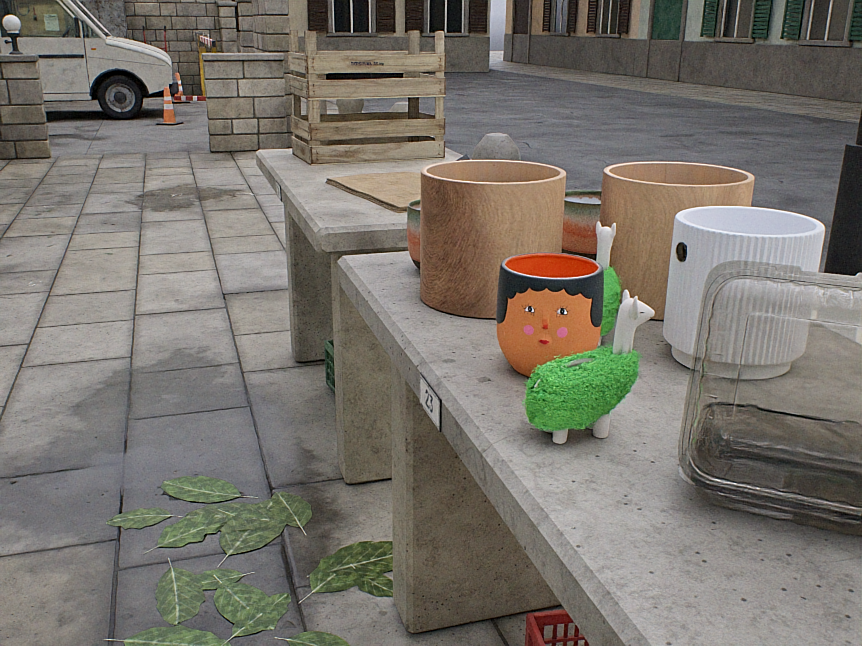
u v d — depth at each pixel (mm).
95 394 3073
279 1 8557
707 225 1291
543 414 988
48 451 2666
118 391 3100
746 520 859
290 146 9055
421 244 1493
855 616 721
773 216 1266
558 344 1143
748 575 774
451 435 1127
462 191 1373
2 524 2279
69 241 5188
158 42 14716
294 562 2128
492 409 1102
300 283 3250
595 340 1174
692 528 845
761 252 1119
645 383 1184
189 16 14728
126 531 2252
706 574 775
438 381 1194
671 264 1233
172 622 1912
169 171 7609
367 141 3292
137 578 2063
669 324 1244
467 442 1063
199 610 1952
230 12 14430
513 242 1391
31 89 8041
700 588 755
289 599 1991
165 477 2519
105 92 11290
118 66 11198
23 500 2394
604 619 737
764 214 1274
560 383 980
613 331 1383
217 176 7382
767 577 771
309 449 2689
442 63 3001
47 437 2755
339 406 2453
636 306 983
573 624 1915
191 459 2623
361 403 2396
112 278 4452
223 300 4115
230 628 1895
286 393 3092
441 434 1722
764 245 1114
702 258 1160
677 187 1353
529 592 1925
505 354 1200
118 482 2490
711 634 699
